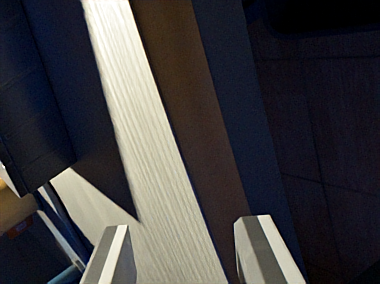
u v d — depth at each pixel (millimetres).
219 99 210
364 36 988
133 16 142
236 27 200
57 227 446
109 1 148
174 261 238
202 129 167
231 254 195
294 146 1326
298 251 266
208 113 166
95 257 121
